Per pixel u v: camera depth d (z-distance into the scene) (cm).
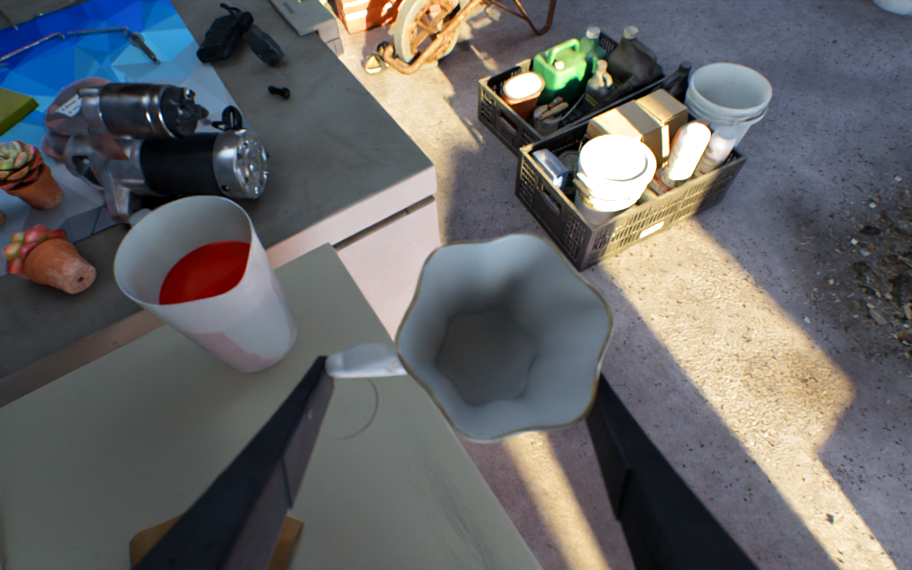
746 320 152.3
